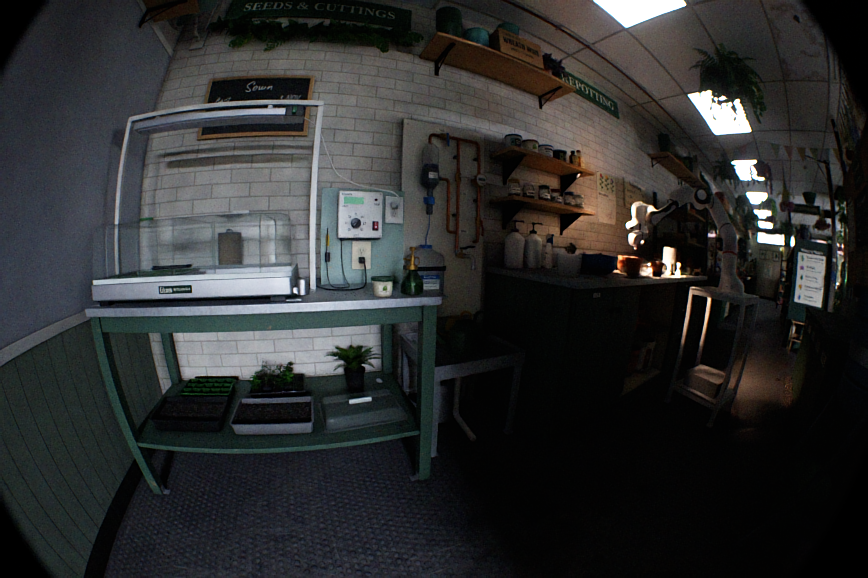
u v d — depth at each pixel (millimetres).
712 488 661
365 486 1067
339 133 1385
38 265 320
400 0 1328
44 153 256
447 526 860
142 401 935
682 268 2196
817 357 509
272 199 1316
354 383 1389
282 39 1129
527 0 1213
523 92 1765
